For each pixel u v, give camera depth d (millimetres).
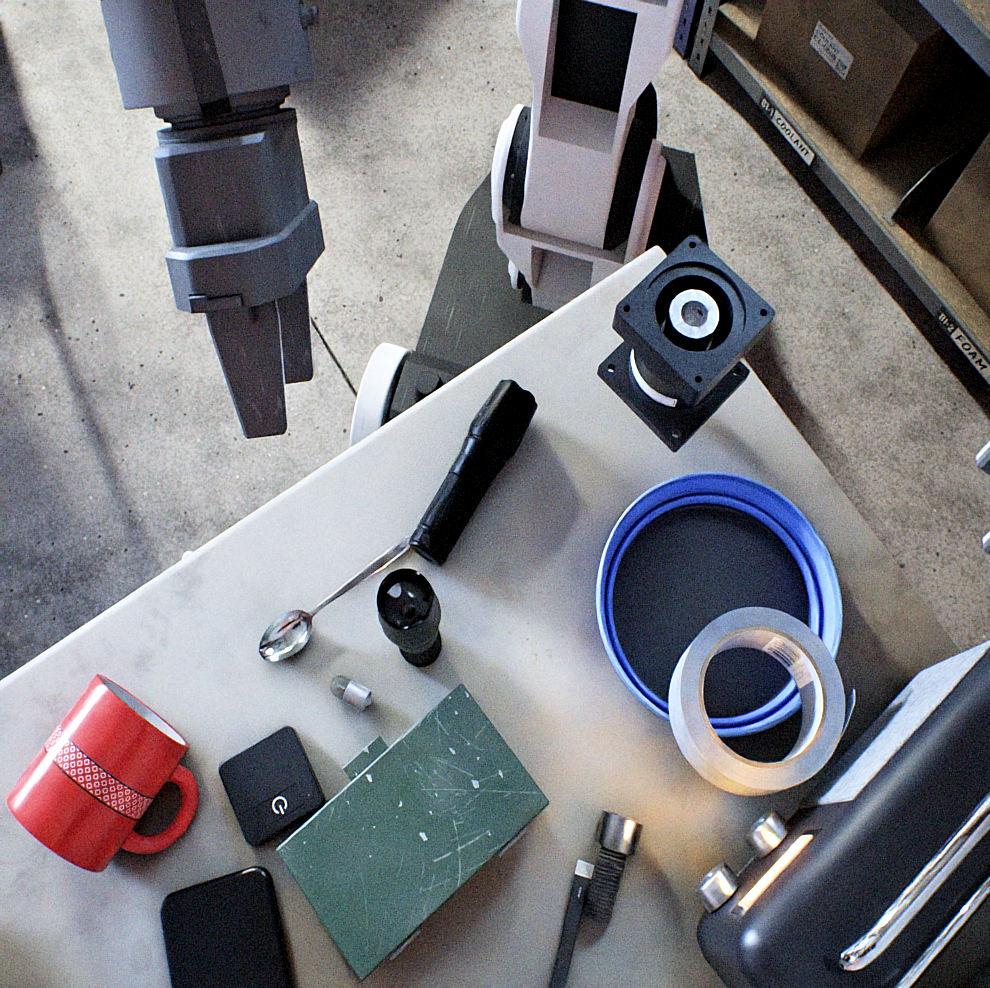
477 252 1651
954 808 539
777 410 782
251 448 1730
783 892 535
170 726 706
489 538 752
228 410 1752
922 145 1762
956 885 527
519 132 1121
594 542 750
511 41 1998
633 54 945
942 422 1730
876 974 514
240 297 416
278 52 411
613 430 778
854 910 524
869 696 711
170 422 1747
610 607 722
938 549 1658
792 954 517
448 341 1600
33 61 1999
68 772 623
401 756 641
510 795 633
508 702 714
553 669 721
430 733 646
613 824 658
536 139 1060
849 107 1700
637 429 778
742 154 1907
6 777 701
